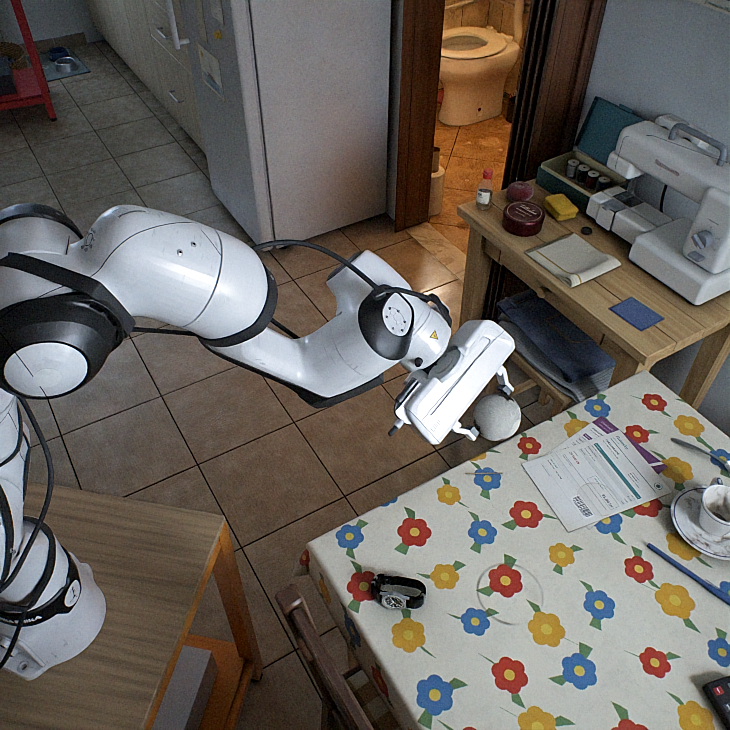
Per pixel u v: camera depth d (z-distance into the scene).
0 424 0.727
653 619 1.034
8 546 0.799
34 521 0.933
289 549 1.950
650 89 1.712
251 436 2.235
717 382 1.865
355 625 1.036
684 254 1.531
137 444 2.211
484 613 1.040
